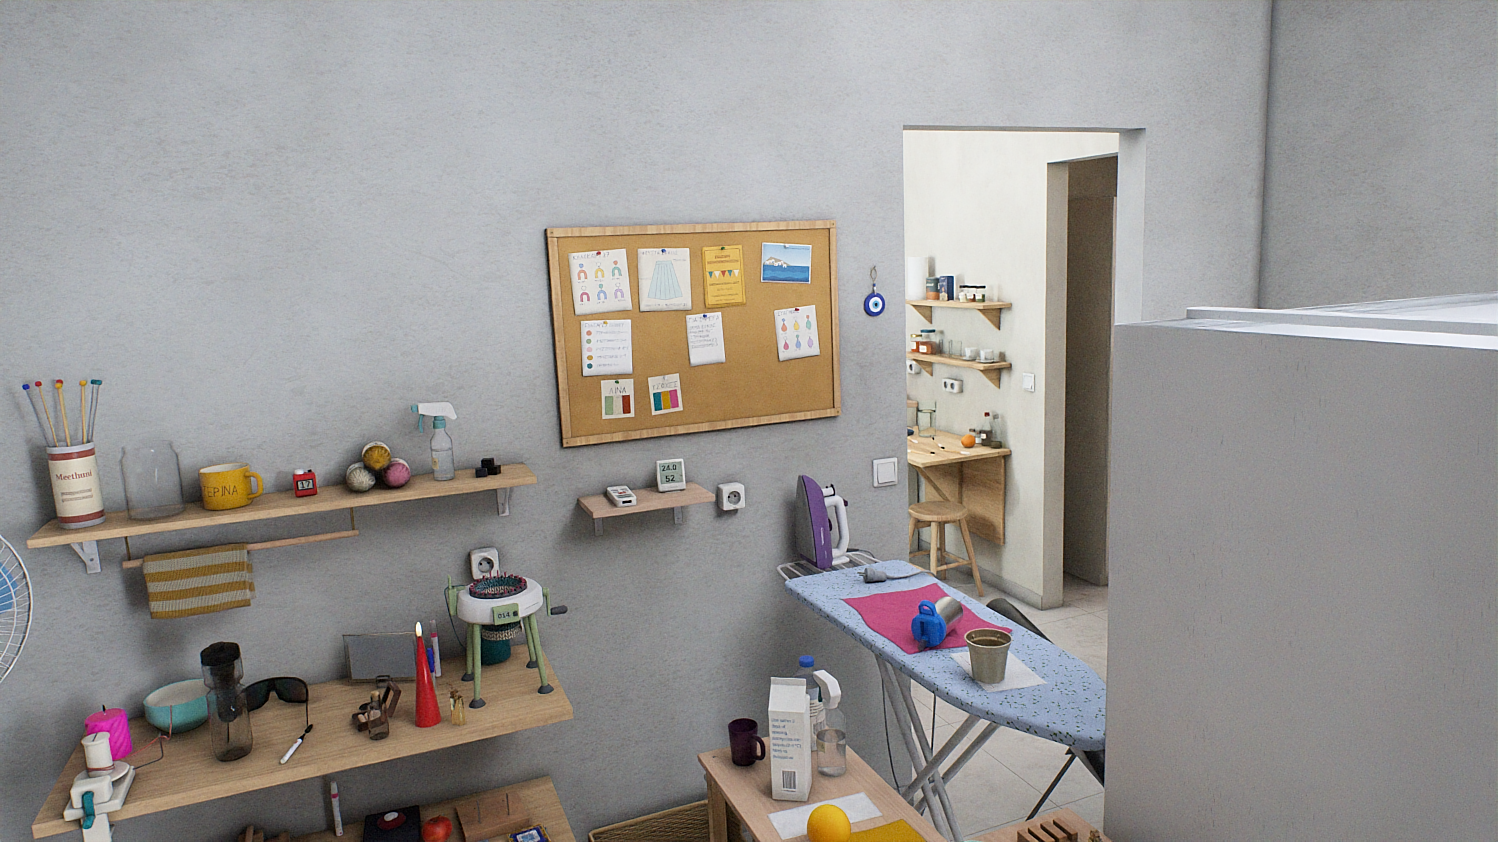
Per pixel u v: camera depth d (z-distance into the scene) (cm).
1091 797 306.7
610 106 239.7
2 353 198.5
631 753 266.4
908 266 516.0
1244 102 320.6
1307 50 309.4
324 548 228.0
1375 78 290.3
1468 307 175.5
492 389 238.0
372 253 223.1
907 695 239.1
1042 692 185.7
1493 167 263.2
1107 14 294.2
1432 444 102.3
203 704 209.1
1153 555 140.2
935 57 273.2
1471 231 270.0
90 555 209.2
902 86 270.4
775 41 254.1
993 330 476.1
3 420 200.1
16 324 198.7
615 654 260.5
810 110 260.6
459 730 205.1
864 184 270.0
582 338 243.5
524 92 231.3
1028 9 283.0
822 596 241.7
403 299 227.1
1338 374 111.2
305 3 210.9
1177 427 133.7
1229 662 129.9
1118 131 312.8
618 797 266.7
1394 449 106.1
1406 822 109.4
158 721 205.3
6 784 209.3
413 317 228.5
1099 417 480.3
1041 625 445.0
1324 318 127.2
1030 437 458.1
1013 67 283.8
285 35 210.3
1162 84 306.2
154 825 221.9
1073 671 194.1
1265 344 119.8
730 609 272.1
